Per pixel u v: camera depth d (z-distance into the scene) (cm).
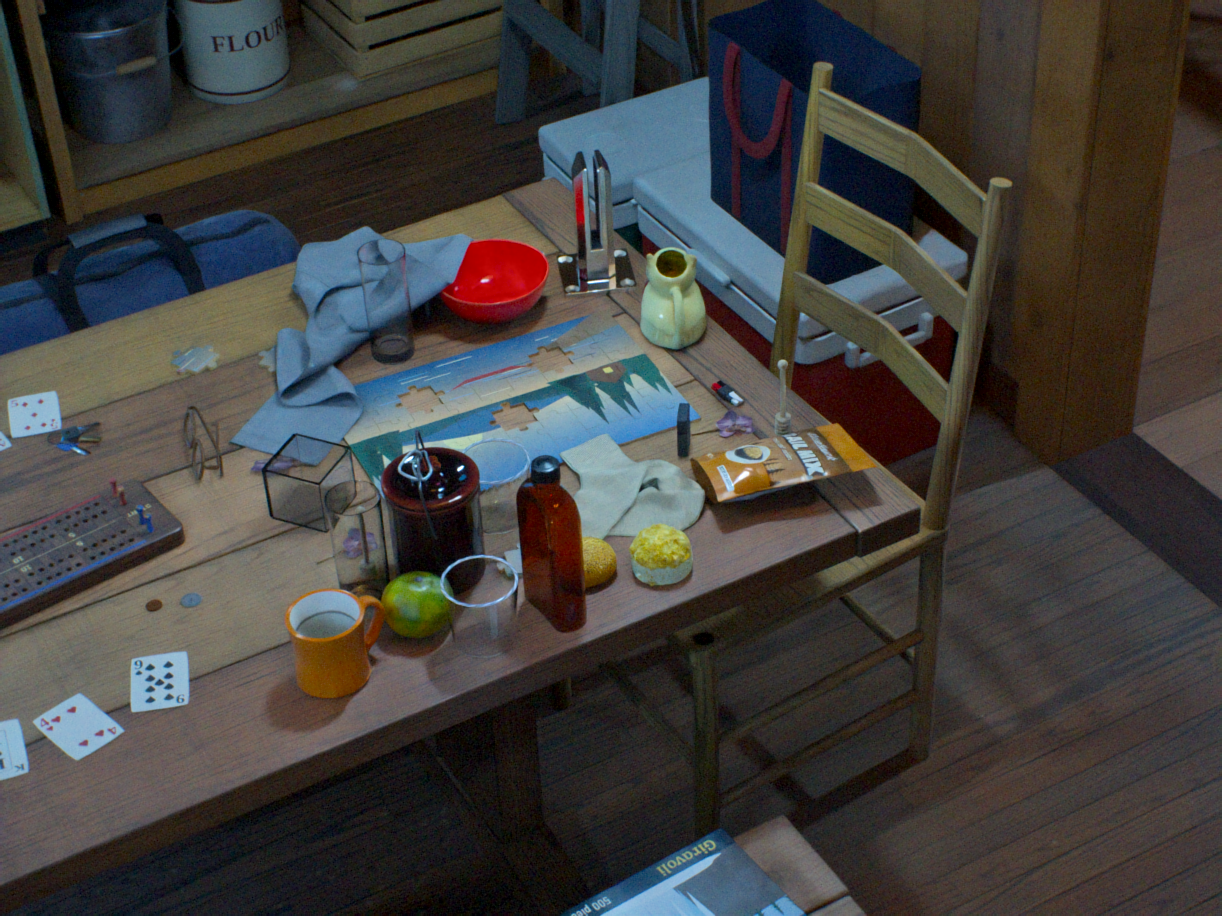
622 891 252.8
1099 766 334.1
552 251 312.5
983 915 312.4
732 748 340.0
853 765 336.2
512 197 324.4
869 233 308.0
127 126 474.0
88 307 320.6
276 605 255.5
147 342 298.6
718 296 383.8
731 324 384.3
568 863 313.5
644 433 277.5
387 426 280.8
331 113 486.7
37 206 453.9
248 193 476.0
